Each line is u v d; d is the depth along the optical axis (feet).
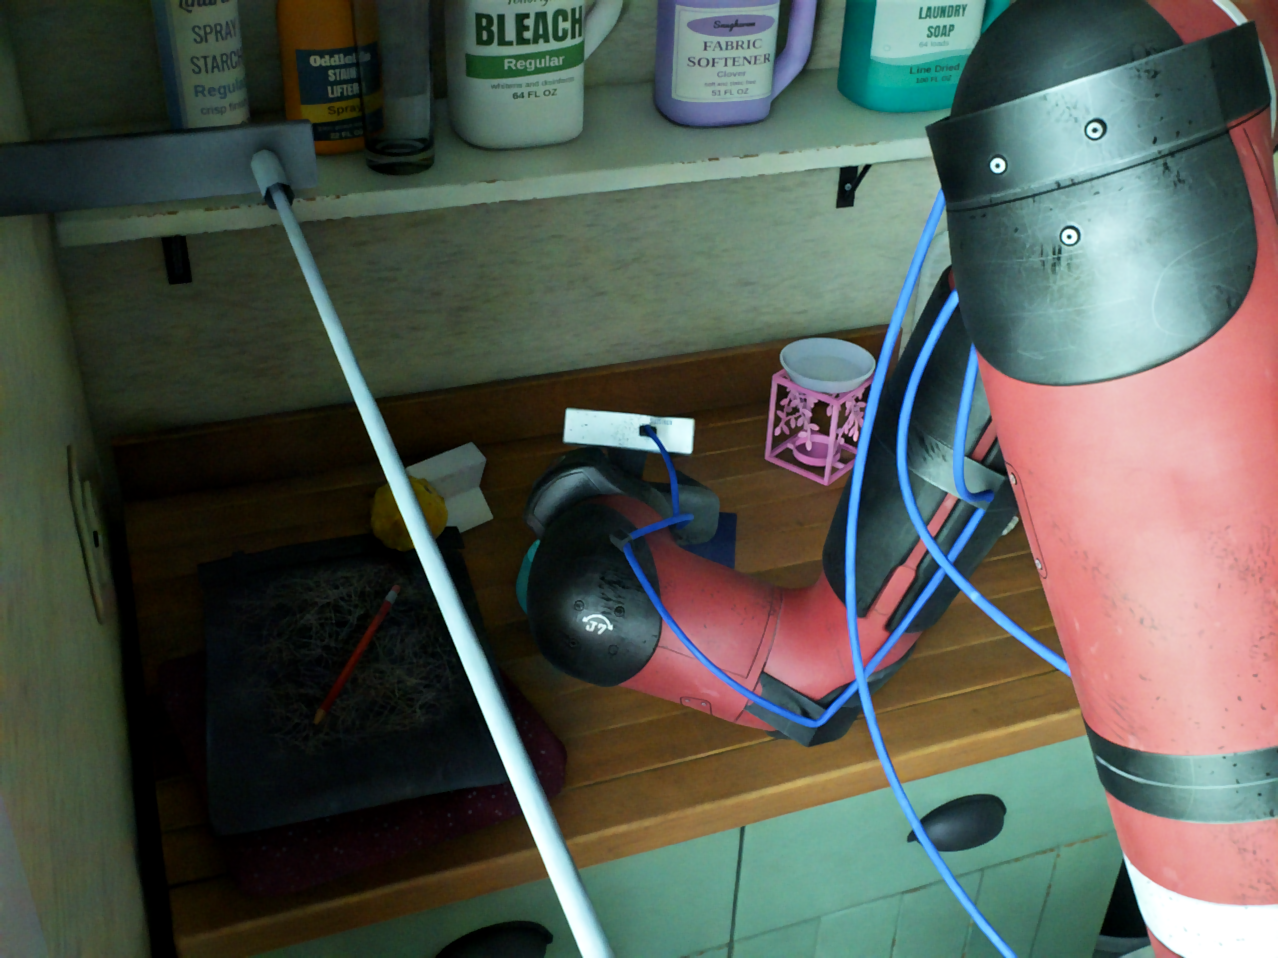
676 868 3.788
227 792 3.163
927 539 1.933
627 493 2.901
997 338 1.514
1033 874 4.442
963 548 2.295
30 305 2.930
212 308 4.481
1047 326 1.458
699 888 3.869
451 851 3.415
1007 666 4.084
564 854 0.481
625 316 5.051
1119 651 1.549
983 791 4.111
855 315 5.422
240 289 4.482
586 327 5.016
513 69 3.856
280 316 4.578
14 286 2.636
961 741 3.815
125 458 4.568
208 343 4.538
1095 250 1.408
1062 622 1.626
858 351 4.914
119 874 2.690
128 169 1.028
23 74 3.929
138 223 3.507
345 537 4.036
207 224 3.570
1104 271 1.409
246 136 1.047
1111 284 1.409
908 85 4.338
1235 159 1.387
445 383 4.929
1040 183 1.424
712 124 4.210
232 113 3.711
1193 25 1.433
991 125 1.436
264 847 3.197
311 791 3.171
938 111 4.435
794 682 2.548
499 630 4.147
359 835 3.266
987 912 4.461
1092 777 4.276
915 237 5.331
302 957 3.449
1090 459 1.486
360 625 3.723
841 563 2.418
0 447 1.977
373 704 3.464
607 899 3.752
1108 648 1.560
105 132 4.009
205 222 3.566
